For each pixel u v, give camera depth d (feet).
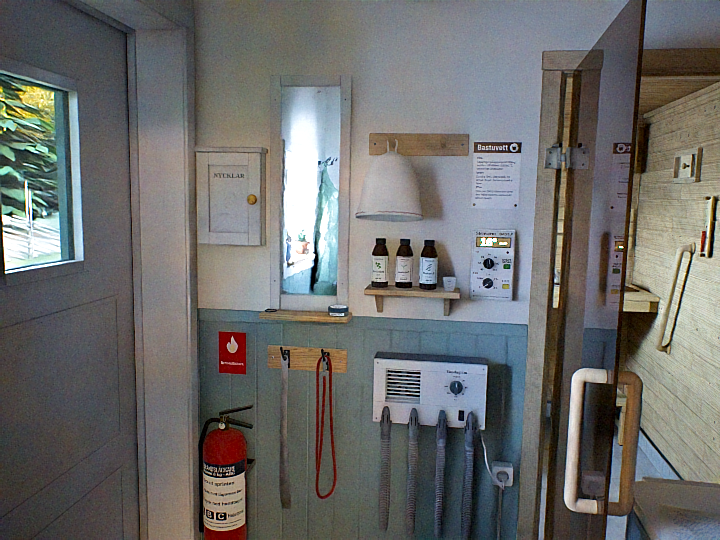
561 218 13.493
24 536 5.181
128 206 6.639
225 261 6.968
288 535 7.263
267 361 7.035
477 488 6.829
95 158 5.993
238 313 6.990
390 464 6.795
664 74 6.045
